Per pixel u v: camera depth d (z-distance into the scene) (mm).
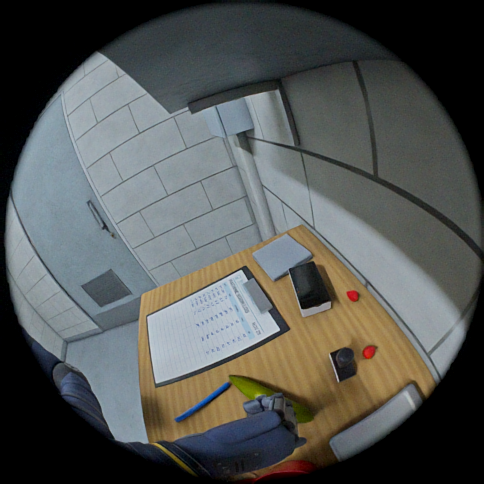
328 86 225
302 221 625
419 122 120
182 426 250
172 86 138
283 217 808
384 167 216
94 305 1487
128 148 1006
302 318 388
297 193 566
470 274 103
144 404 295
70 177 936
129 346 1468
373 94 160
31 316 1114
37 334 1086
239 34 62
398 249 250
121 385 1134
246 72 185
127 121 915
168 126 1020
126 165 1055
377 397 201
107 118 852
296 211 639
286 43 88
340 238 431
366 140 224
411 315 244
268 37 72
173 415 273
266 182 819
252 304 451
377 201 263
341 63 167
